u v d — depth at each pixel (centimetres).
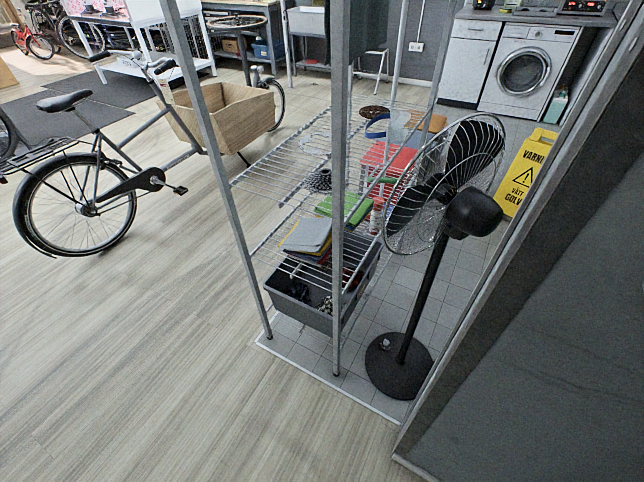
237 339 160.5
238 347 157.4
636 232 30.6
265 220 227.3
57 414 137.5
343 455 123.4
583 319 39.9
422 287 103.6
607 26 257.0
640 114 25.0
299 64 442.1
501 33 323.4
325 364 149.4
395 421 131.1
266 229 220.3
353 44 64.0
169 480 119.4
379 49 387.6
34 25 583.9
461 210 72.4
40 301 181.6
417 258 195.9
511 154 282.0
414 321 117.6
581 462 60.5
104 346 160.0
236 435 129.5
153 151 307.4
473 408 68.0
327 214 127.9
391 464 120.9
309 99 392.3
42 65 542.3
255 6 396.8
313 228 119.6
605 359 42.2
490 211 69.3
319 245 109.6
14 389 145.8
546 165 39.4
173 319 170.2
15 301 182.1
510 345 49.6
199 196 251.1
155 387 144.5
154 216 234.6
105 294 183.7
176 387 144.2
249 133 254.3
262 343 158.1
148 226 226.5
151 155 301.8
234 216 100.8
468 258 194.6
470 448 82.0
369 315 167.8
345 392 140.0
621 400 45.4
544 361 48.1
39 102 156.7
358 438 127.4
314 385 143.0
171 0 61.4
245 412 135.7
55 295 184.3
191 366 151.1
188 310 174.0
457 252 198.5
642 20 25.2
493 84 325.6
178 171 279.3
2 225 232.4
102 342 161.7
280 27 460.2
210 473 120.6
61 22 521.7
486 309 47.0
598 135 27.1
